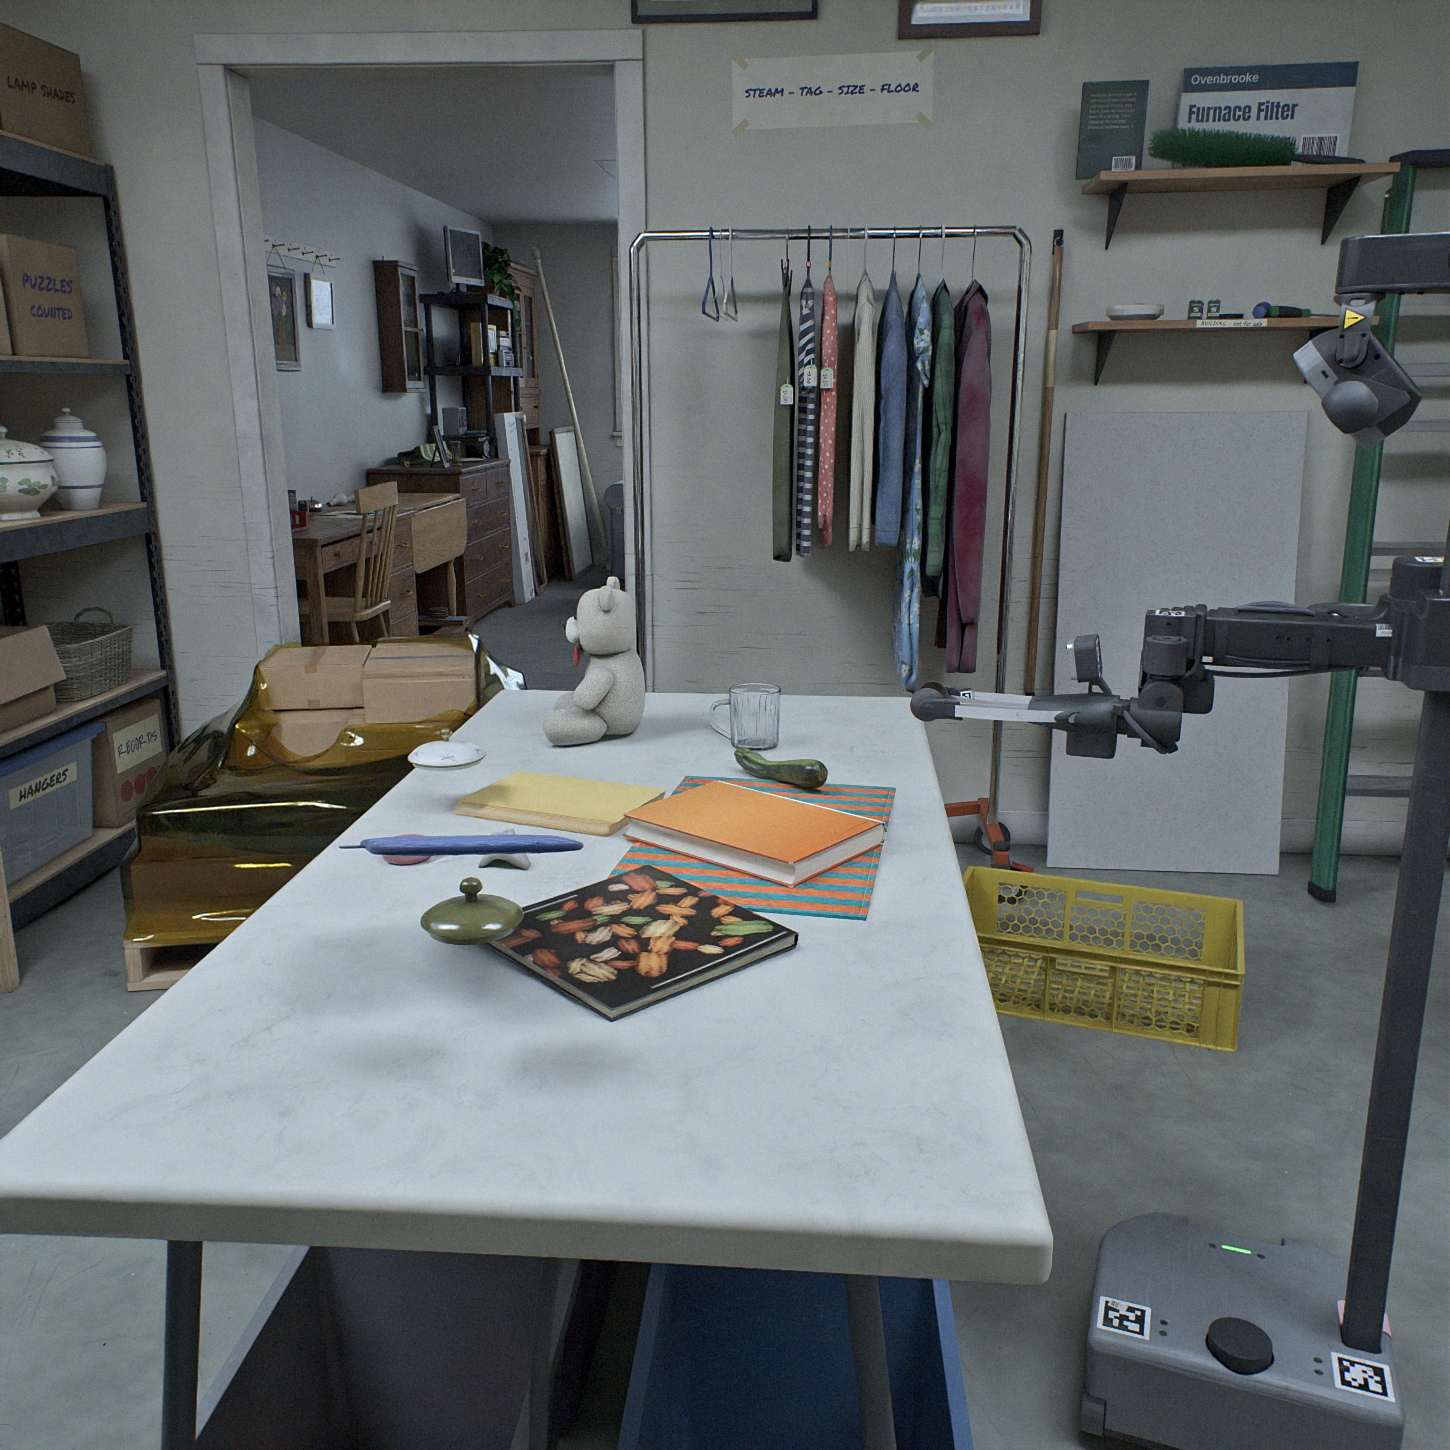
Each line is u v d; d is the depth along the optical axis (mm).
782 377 3007
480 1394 1548
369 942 1300
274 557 3721
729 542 3602
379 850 1107
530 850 1135
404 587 5567
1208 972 2572
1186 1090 2449
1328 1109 2390
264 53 3374
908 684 3160
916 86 3276
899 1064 1066
